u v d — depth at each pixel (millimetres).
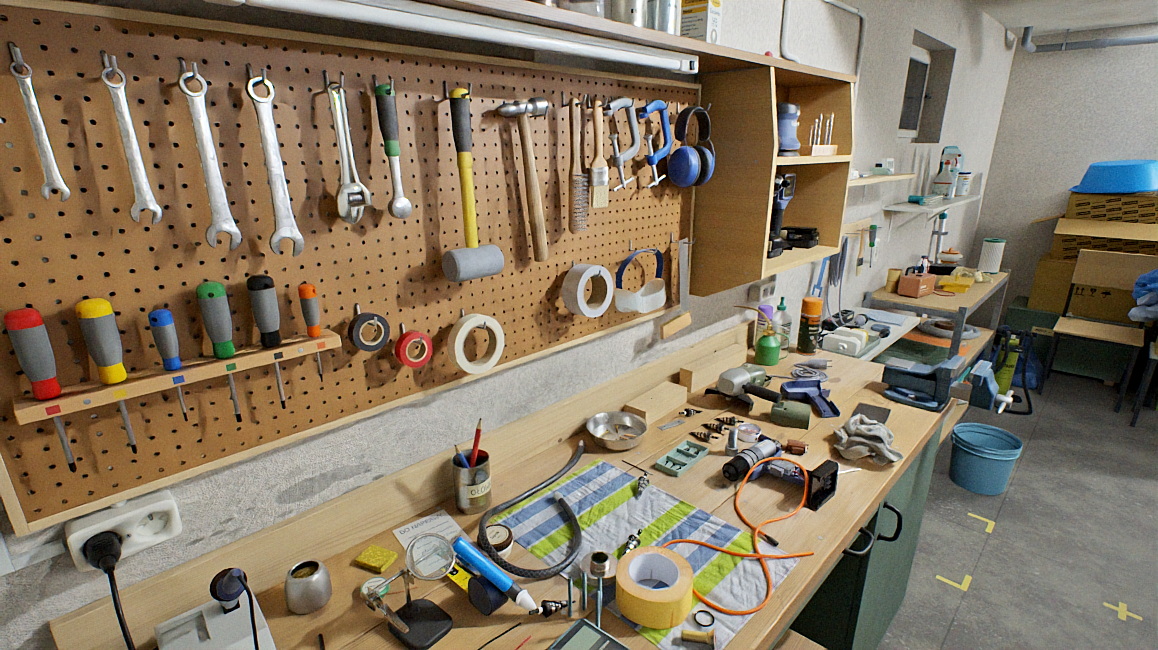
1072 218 3849
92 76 630
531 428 1271
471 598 870
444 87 938
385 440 1032
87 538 703
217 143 728
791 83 1691
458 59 942
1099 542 2322
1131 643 1851
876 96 2392
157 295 717
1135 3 3147
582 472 1229
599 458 1284
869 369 1789
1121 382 3680
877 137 2507
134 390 680
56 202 631
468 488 1071
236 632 741
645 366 1559
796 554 970
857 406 1517
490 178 1043
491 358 1067
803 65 1434
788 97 1817
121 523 726
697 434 1370
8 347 629
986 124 4011
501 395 1215
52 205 630
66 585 735
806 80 1616
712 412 1505
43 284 638
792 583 914
